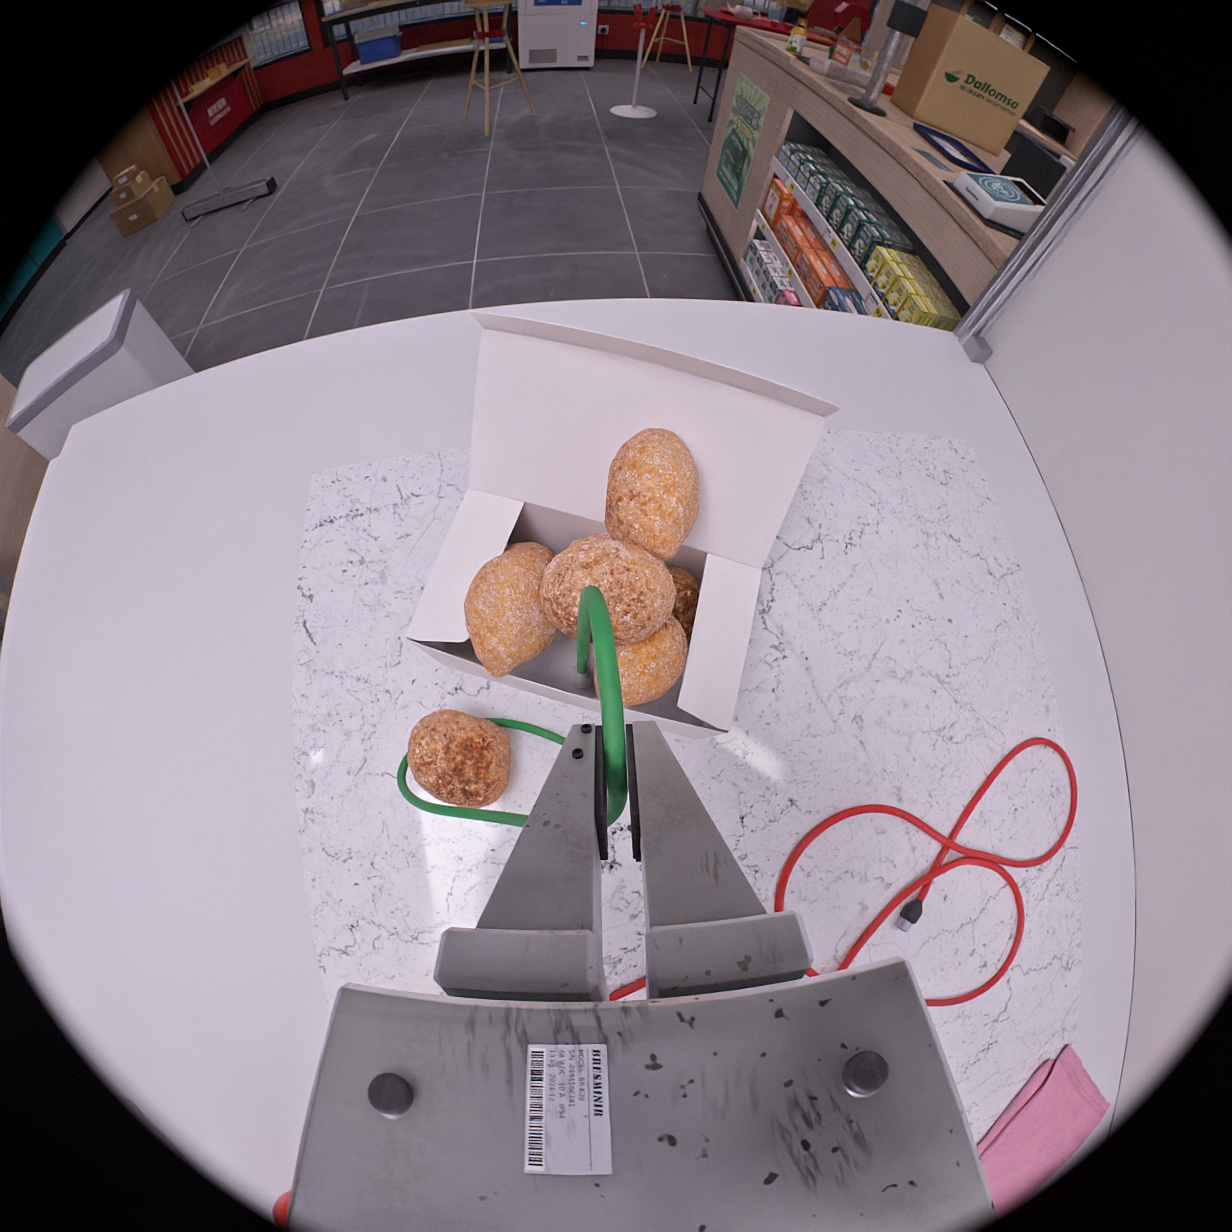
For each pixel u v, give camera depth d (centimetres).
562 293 147.0
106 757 28.6
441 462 39.9
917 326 53.4
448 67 249.2
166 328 134.3
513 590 24.4
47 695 28.8
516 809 32.4
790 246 104.7
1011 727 37.6
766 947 7.0
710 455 27.0
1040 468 47.9
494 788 29.4
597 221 163.9
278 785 30.8
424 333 44.7
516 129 195.3
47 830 24.9
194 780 29.8
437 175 173.0
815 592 39.4
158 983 23.3
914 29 42.0
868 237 75.4
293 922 27.8
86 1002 20.1
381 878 29.8
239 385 41.2
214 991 24.4
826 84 67.0
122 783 28.3
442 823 31.5
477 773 28.6
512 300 144.3
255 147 195.6
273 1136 20.4
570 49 226.5
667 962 6.9
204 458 38.3
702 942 7.2
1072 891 33.0
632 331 46.8
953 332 54.1
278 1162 19.3
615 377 25.2
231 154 194.3
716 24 238.4
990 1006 29.4
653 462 22.8
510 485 30.2
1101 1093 24.8
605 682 12.9
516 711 34.4
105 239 163.0
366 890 29.3
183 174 165.2
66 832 25.4
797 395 22.6
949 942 31.3
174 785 29.3
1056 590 43.1
